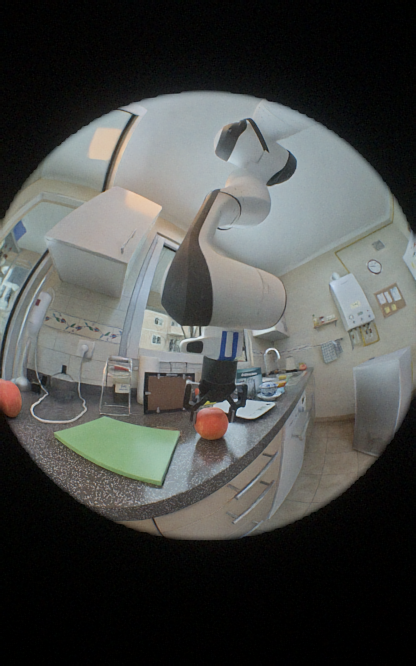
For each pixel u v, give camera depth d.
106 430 0.157
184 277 0.105
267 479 0.173
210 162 0.675
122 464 0.081
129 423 0.234
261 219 0.195
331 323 1.287
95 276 0.454
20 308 0.191
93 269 0.412
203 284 0.109
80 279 0.449
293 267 1.949
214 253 0.127
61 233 0.235
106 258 0.380
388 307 0.551
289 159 0.108
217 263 0.118
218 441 0.190
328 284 1.394
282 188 0.822
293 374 1.201
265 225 1.324
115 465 0.074
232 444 0.174
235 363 0.220
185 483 0.075
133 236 0.475
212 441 0.191
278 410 0.308
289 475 0.235
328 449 0.425
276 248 1.656
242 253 1.817
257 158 0.129
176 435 0.202
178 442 0.185
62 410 0.154
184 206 1.135
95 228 0.347
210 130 0.357
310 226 1.170
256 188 0.146
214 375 0.208
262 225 1.331
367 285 0.852
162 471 0.089
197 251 0.115
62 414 0.138
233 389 0.230
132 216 0.504
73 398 0.260
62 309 0.402
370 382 0.366
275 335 1.598
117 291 0.584
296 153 0.395
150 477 0.072
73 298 0.457
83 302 0.494
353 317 0.885
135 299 0.749
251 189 0.145
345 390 0.864
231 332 0.213
